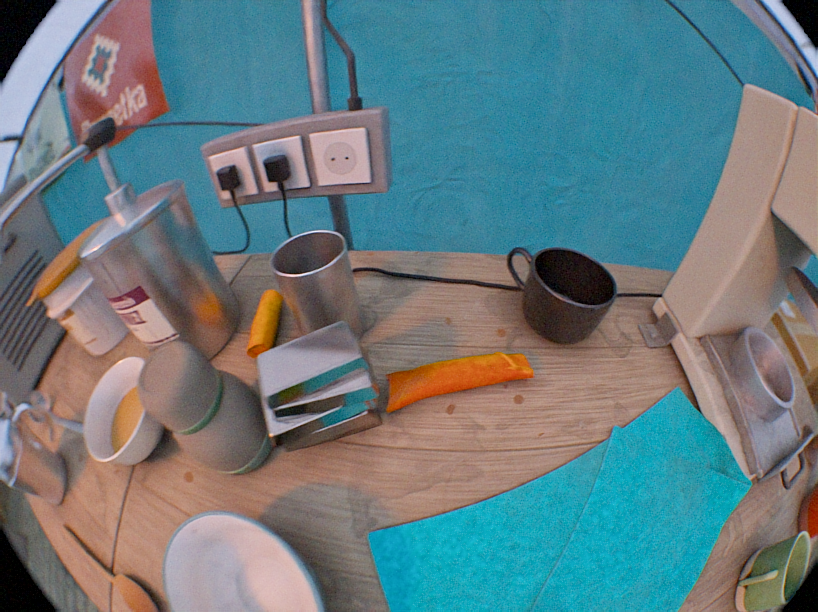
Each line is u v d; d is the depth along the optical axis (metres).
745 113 0.101
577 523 0.166
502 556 0.157
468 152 0.586
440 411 0.257
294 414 0.182
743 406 0.162
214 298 0.284
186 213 0.229
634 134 0.478
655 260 0.727
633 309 0.344
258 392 0.267
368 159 0.361
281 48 0.383
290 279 0.226
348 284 0.267
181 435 0.153
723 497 0.125
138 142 0.485
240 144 0.341
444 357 0.301
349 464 0.219
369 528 0.180
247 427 0.189
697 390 0.221
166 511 0.155
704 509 0.133
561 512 0.177
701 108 0.352
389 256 0.435
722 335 0.246
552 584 0.131
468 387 0.261
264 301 0.326
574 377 0.275
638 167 0.534
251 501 0.185
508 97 0.479
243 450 0.183
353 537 0.173
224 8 0.280
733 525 0.103
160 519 0.147
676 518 0.140
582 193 0.597
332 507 0.191
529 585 0.135
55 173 0.077
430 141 0.564
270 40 0.365
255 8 0.297
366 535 0.175
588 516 0.168
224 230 0.746
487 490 0.201
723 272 0.190
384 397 0.268
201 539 0.124
